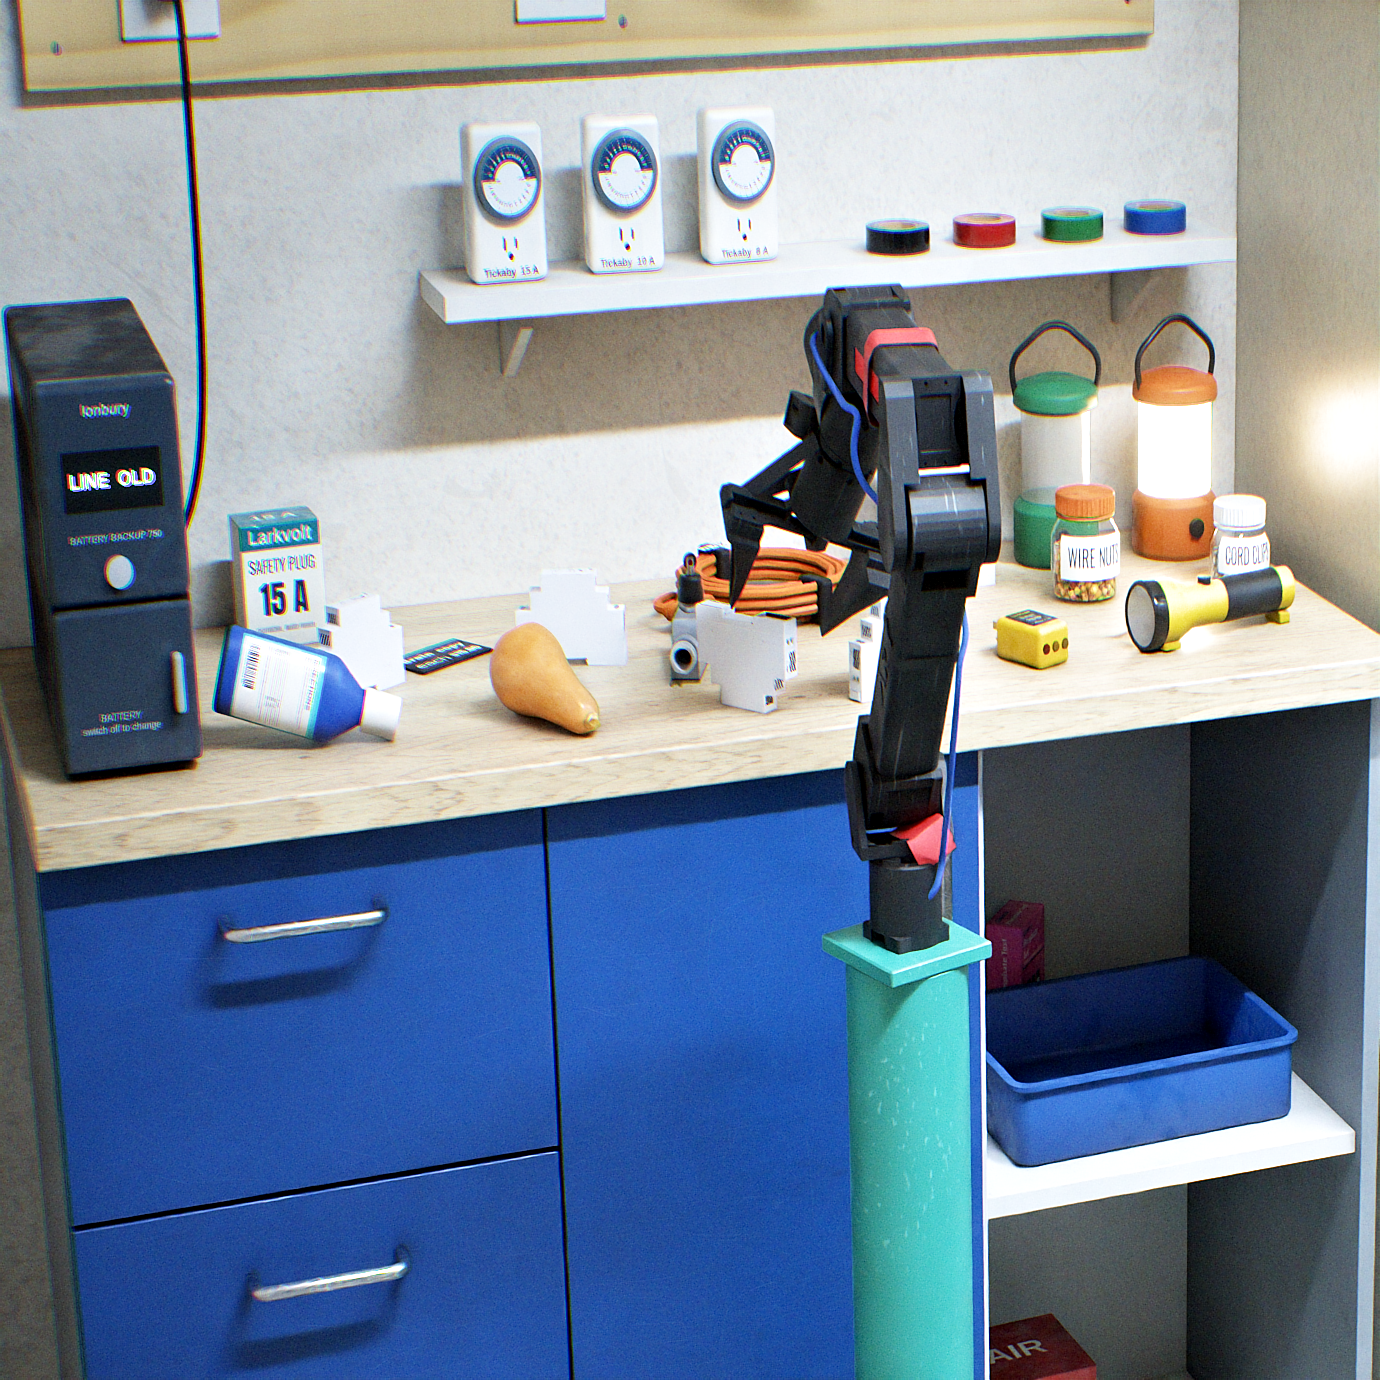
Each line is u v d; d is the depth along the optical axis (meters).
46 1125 3.018
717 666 2.952
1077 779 3.547
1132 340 3.453
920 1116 2.767
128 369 2.719
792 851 2.946
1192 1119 3.261
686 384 3.288
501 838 2.843
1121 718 3.005
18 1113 3.227
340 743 2.860
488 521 3.250
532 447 3.247
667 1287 3.010
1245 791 3.457
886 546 2.535
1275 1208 3.495
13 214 3.014
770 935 2.959
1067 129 3.368
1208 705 3.035
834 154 3.284
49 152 3.012
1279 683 3.056
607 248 3.136
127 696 2.754
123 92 3.023
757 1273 3.040
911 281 3.212
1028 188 3.368
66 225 3.034
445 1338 2.942
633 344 3.258
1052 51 3.341
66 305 2.952
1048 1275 3.691
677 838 2.903
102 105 3.019
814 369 2.762
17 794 2.885
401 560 3.228
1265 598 3.158
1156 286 3.448
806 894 2.962
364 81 3.099
